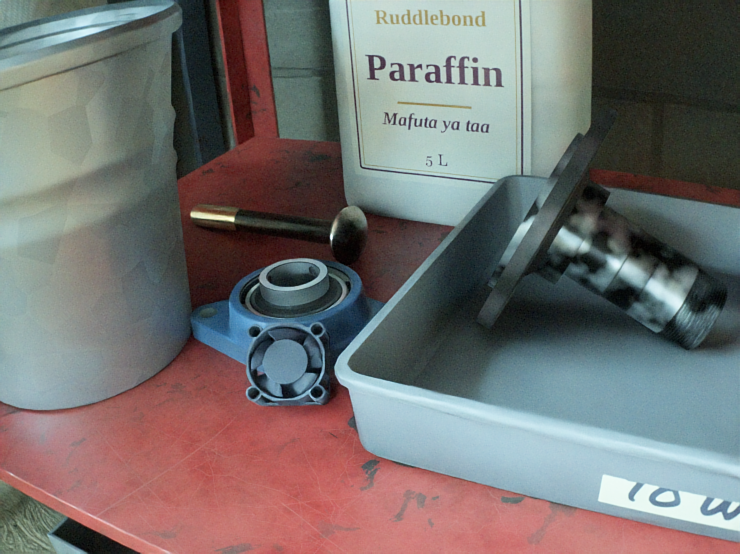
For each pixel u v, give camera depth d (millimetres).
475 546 295
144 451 364
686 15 653
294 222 534
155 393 407
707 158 717
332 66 877
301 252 545
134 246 377
